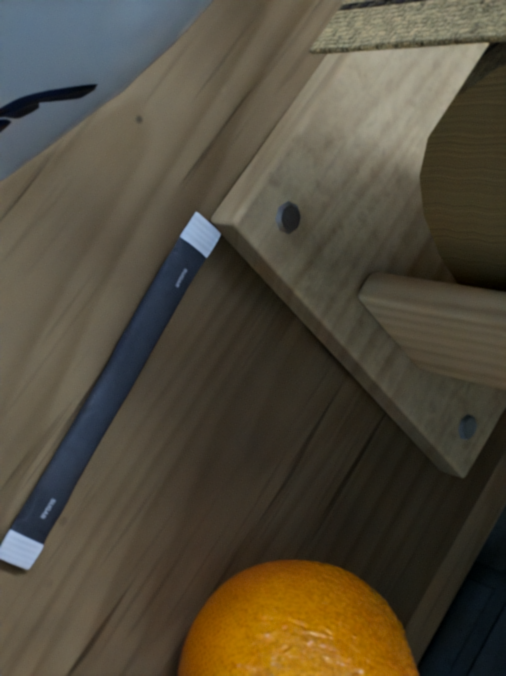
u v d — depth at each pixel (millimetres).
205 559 332
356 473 370
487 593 431
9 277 274
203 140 306
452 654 423
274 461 344
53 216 279
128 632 317
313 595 304
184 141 302
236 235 306
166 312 299
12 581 289
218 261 316
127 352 293
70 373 290
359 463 370
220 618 306
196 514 327
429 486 397
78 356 291
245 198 304
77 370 291
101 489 303
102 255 291
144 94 291
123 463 306
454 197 289
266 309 331
